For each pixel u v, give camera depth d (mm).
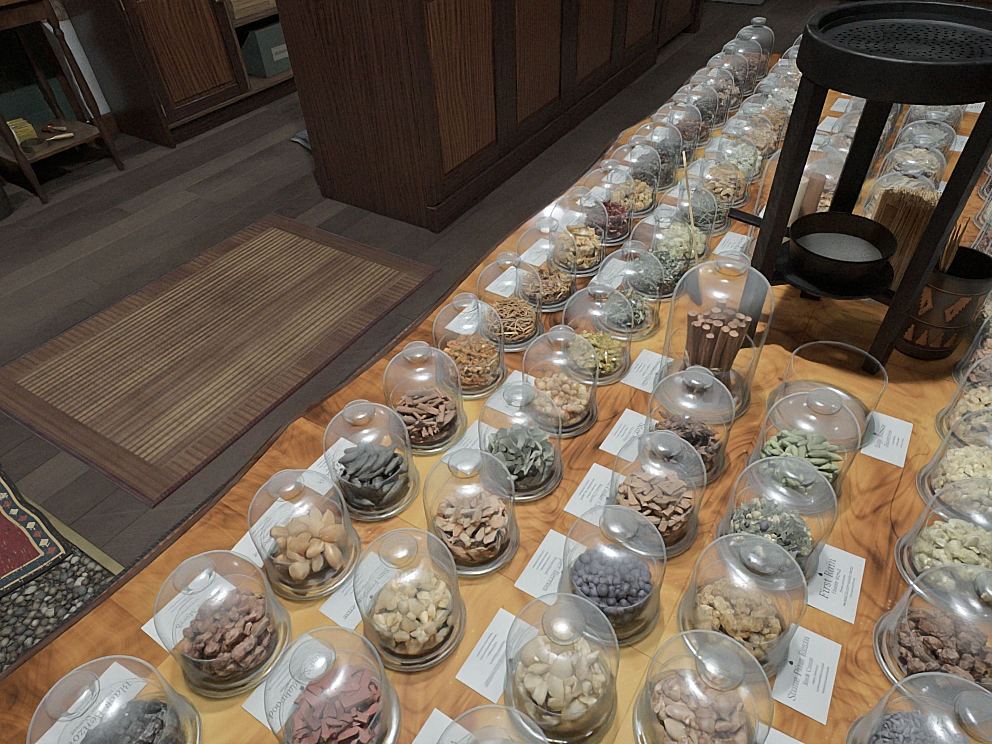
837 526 681
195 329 2224
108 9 2941
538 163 3063
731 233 1101
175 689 586
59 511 1696
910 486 715
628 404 820
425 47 2222
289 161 3175
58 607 1503
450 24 2295
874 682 569
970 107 1422
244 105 3610
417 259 2502
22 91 3089
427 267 2450
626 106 3515
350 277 2420
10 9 2603
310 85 2543
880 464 738
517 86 2792
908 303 765
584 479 735
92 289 2429
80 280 2476
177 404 1960
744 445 764
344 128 2579
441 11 2235
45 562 1575
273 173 3086
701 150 1337
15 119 3101
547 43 2877
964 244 1049
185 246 2631
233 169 3131
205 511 729
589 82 3340
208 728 561
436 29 2243
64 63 3198
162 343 2175
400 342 927
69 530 1652
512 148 2920
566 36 2989
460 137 2567
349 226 2703
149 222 2782
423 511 713
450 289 1024
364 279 2407
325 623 624
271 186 2990
